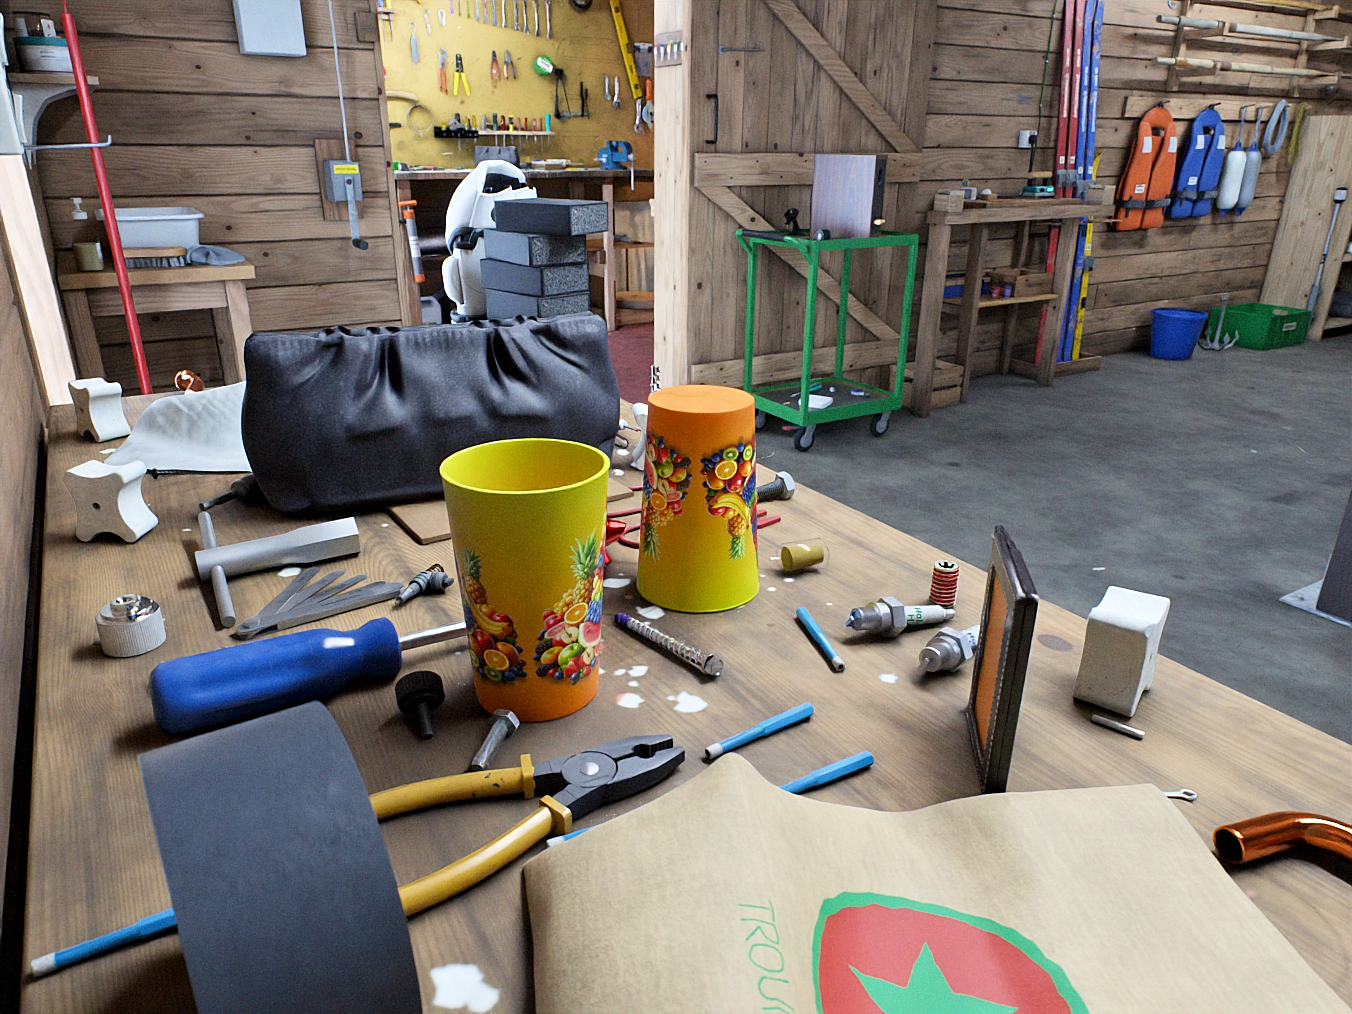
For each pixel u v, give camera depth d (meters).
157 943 0.336
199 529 0.687
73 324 2.239
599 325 0.761
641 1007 0.268
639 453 0.818
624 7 5.813
